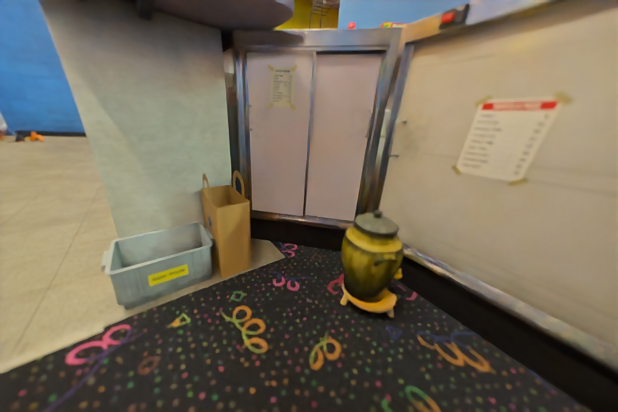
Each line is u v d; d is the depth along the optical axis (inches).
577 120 20.47
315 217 43.27
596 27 19.31
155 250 37.00
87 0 26.67
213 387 22.00
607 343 21.52
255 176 41.90
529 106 22.44
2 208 56.33
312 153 39.07
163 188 36.69
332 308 31.29
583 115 20.20
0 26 146.92
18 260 38.67
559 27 20.63
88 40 27.50
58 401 21.15
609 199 19.89
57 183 74.94
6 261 38.41
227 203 42.87
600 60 19.31
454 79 26.89
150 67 31.16
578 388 23.28
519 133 23.21
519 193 23.91
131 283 28.65
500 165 24.69
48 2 25.37
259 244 45.71
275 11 27.50
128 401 21.01
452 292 30.62
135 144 32.82
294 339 26.75
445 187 29.37
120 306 30.33
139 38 29.75
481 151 25.78
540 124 22.06
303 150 38.44
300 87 35.08
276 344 26.08
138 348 25.26
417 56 29.81
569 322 22.96
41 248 41.85
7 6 146.30
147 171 34.70
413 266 34.61
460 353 26.65
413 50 30.11
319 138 37.94
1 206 57.33
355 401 21.54
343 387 22.50
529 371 25.62
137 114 31.90
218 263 36.38
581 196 20.92
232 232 33.95
